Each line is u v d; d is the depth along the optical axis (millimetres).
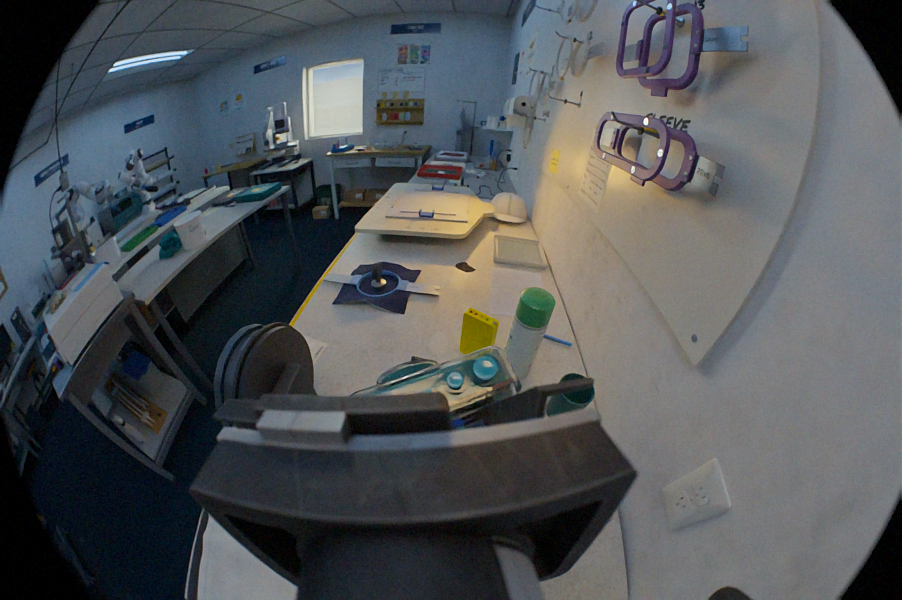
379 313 689
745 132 154
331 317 660
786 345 137
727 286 220
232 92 2258
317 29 1929
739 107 148
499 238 1071
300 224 3136
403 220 984
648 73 229
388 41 2190
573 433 55
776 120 103
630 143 412
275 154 2707
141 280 793
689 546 174
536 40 1080
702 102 207
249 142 2819
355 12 1733
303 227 3065
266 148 2522
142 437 656
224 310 1813
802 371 112
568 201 788
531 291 476
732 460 173
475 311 546
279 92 2450
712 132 208
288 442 51
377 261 877
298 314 654
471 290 797
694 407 261
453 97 2715
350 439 55
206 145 2719
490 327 523
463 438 57
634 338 430
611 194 506
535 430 58
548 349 644
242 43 1585
